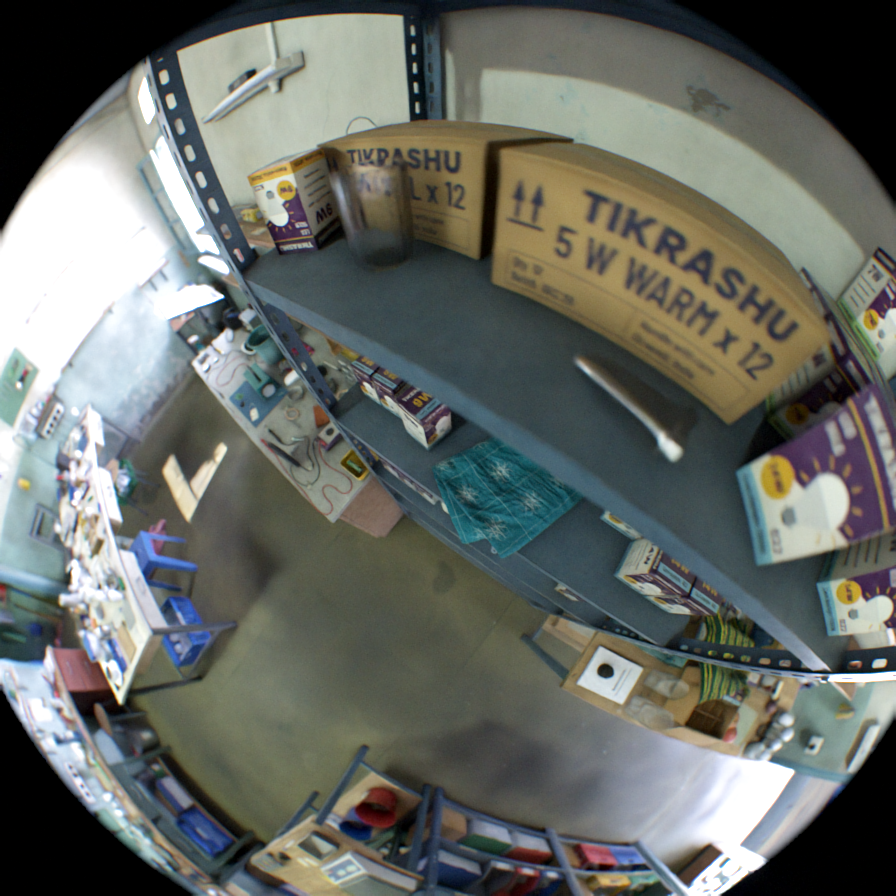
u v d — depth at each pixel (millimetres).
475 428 581
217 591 1488
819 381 113
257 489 1774
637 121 156
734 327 123
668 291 140
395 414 591
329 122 333
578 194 125
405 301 222
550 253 174
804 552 93
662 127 144
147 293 1376
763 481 134
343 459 1007
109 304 1060
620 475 163
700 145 132
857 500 56
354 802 859
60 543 1142
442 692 1321
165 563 1257
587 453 168
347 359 1026
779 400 167
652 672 690
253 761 1004
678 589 333
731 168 129
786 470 113
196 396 2116
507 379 189
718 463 165
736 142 93
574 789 993
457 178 178
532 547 492
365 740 1179
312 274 247
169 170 693
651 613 435
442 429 542
